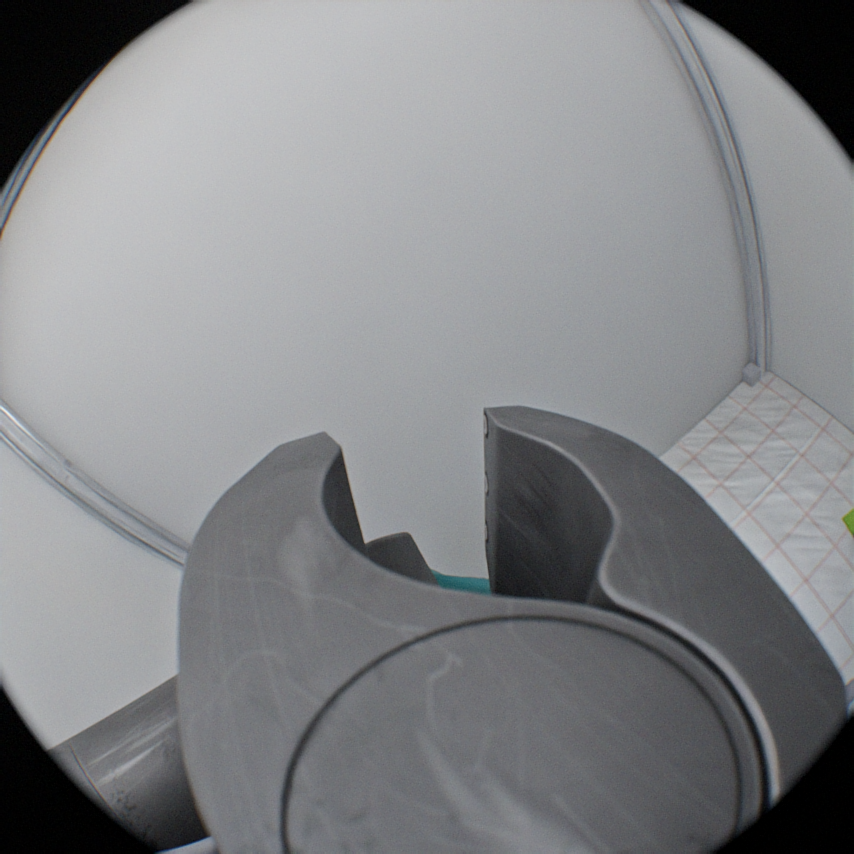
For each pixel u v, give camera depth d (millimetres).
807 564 286
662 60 188
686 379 456
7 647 124
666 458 527
